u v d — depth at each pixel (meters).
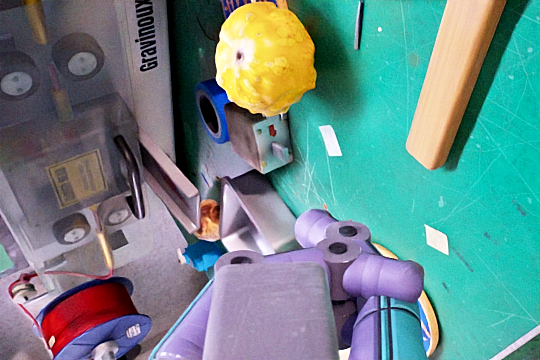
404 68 0.277
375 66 0.296
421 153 0.272
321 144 0.381
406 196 0.319
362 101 0.319
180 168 0.731
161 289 1.895
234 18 0.304
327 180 0.394
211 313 0.061
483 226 0.272
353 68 0.314
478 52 0.221
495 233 0.267
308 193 0.430
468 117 0.252
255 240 0.568
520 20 0.210
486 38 0.217
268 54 0.292
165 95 0.577
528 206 0.242
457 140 0.264
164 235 1.620
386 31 0.278
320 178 0.402
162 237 1.622
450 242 0.300
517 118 0.229
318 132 0.378
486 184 0.259
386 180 0.330
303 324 0.058
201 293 0.110
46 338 1.258
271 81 0.298
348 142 0.350
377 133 0.319
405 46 0.270
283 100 0.317
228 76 0.310
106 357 1.260
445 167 0.280
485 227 0.272
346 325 0.126
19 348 1.647
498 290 0.282
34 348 1.701
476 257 0.286
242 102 0.322
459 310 0.318
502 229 0.262
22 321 1.538
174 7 0.522
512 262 0.265
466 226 0.283
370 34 0.289
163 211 1.515
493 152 0.248
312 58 0.313
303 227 0.151
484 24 0.211
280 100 0.316
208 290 0.110
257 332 0.057
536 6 0.202
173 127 0.627
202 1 0.460
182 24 0.521
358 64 0.308
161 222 1.553
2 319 1.472
